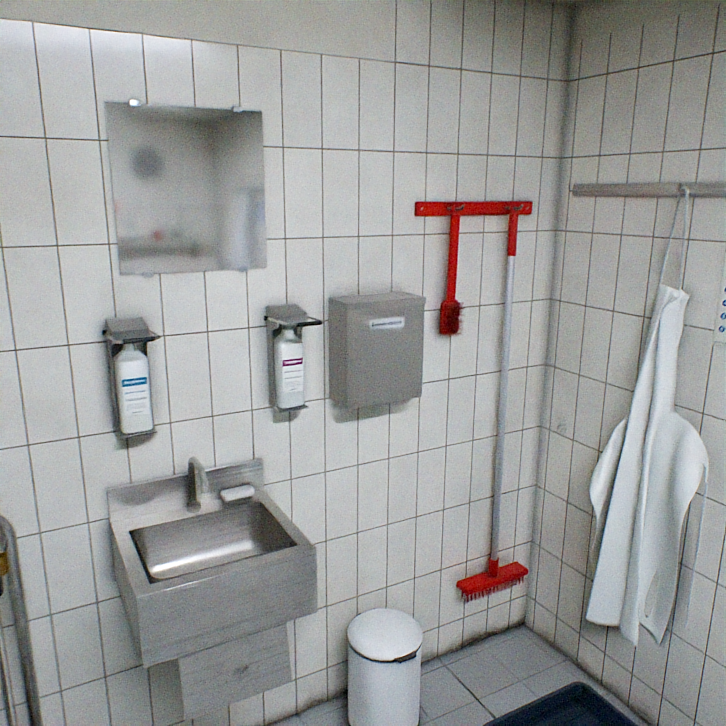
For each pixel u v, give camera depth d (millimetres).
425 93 1983
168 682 2018
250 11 1689
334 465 2130
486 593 2616
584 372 2315
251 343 1897
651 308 2042
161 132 1648
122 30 1561
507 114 2143
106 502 1799
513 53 2101
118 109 1590
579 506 2412
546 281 2391
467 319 2256
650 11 1927
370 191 1969
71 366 1676
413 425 2248
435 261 2138
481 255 2223
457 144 2078
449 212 2107
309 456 2077
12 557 1640
